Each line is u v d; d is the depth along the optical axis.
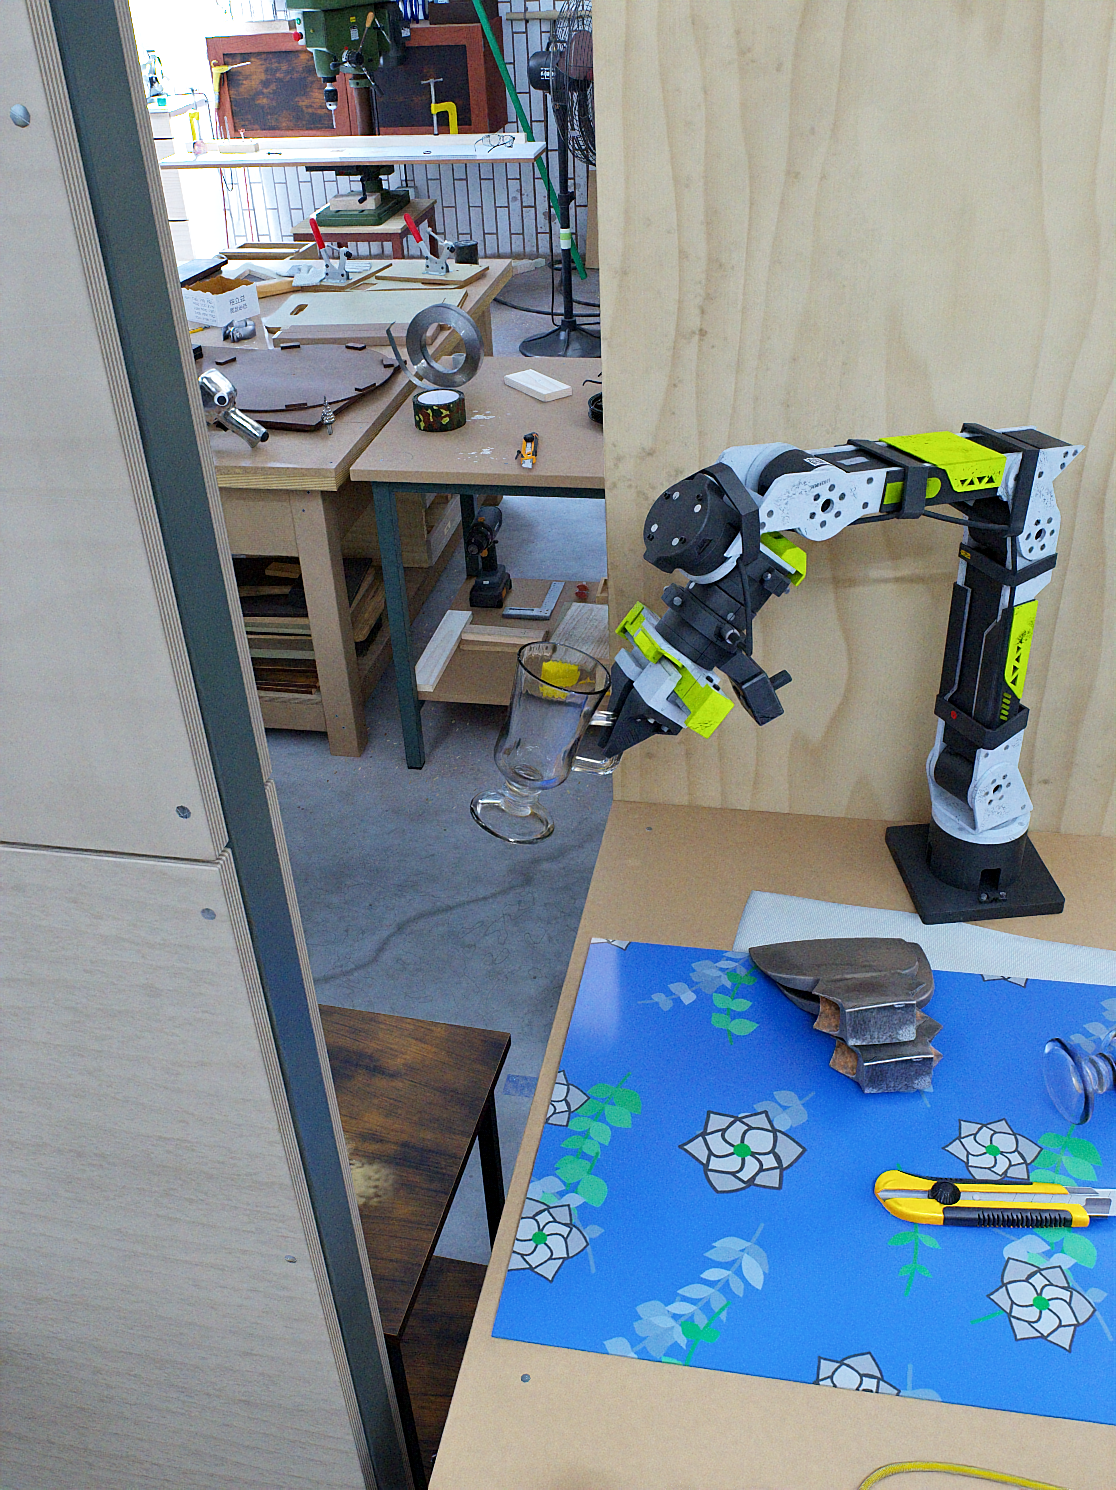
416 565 3.538
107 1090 0.794
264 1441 0.993
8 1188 0.873
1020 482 1.085
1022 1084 1.148
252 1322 0.904
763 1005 1.242
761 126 1.117
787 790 1.477
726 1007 1.242
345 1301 0.916
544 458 2.608
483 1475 0.892
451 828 2.836
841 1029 1.133
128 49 0.535
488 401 2.897
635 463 1.303
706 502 0.967
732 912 1.357
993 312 1.163
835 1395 0.927
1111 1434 0.892
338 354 3.129
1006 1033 1.198
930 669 1.363
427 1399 1.620
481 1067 1.536
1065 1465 0.877
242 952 0.713
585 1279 1.011
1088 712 1.355
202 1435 1.007
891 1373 0.935
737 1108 1.142
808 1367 0.942
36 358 0.540
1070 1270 0.995
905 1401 0.920
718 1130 1.123
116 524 0.576
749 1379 0.940
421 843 2.797
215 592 0.645
